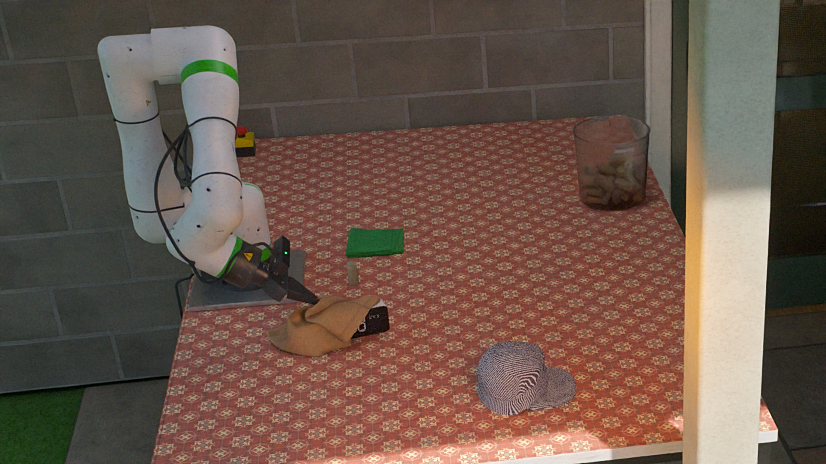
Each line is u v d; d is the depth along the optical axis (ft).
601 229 12.182
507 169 13.330
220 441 9.261
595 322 10.725
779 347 16.081
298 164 13.388
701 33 7.079
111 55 9.842
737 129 7.315
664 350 10.362
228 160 9.611
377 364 10.147
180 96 13.796
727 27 7.004
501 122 14.716
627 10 14.402
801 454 14.177
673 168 15.480
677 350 10.364
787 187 17.268
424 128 14.242
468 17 14.045
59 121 13.657
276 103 14.063
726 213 7.564
